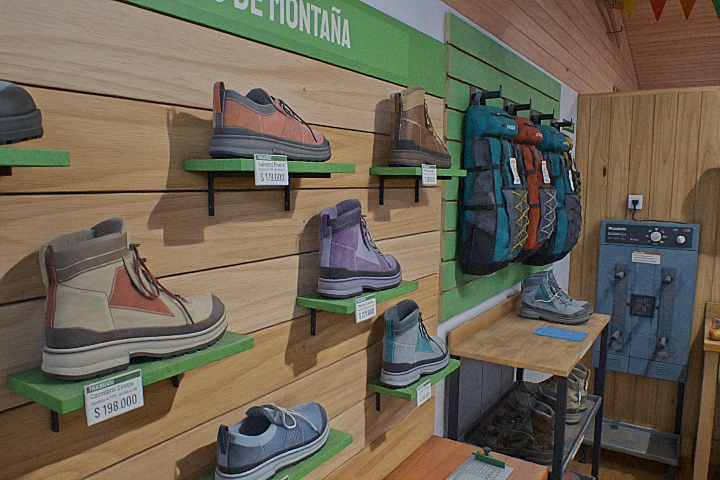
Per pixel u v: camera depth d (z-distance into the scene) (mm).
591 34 3628
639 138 3214
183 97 875
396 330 1363
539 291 2248
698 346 3132
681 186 3115
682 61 5238
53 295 647
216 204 950
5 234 664
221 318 831
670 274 3076
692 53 5064
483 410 2281
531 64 2521
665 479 2977
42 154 568
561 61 2988
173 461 907
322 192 1204
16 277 679
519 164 2057
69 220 732
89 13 734
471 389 2142
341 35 1212
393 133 1334
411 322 1375
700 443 2663
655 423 3292
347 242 1127
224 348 808
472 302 2028
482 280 2102
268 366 1093
